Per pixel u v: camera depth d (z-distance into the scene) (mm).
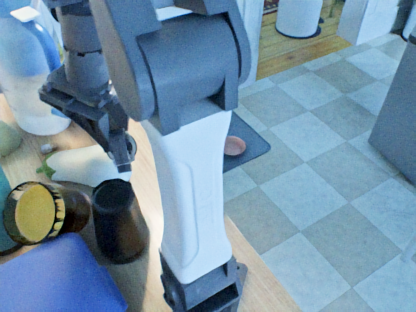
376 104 2341
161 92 258
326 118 2238
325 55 2723
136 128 807
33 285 484
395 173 1947
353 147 2073
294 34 2861
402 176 1933
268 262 1585
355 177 1922
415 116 1755
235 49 275
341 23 2859
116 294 499
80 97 530
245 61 282
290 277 1541
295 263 1585
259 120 2214
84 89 532
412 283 1534
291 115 2251
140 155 752
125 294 556
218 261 416
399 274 1560
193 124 292
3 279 489
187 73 262
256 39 2254
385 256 1616
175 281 426
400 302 1478
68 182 700
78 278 492
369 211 1777
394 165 1957
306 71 2577
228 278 442
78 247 523
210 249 395
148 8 248
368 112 2285
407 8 2911
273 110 2280
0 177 524
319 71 2580
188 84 266
